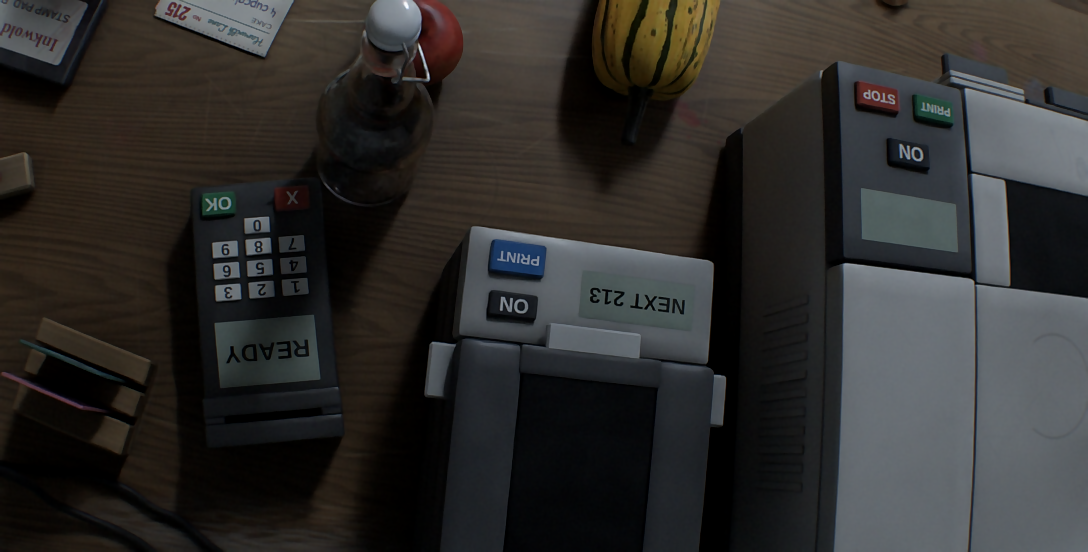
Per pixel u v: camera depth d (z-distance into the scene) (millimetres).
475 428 483
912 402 499
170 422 573
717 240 681
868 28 751
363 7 654
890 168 524
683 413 510
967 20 782
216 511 569
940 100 538
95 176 590
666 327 529
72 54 582
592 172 669
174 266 592
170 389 577
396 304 621
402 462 603
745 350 618
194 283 593
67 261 575
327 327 569
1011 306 528
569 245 526
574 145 670
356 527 588
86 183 587
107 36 608
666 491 500
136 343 577
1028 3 808
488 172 652
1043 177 553
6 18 575
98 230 584
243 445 535
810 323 534
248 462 580
